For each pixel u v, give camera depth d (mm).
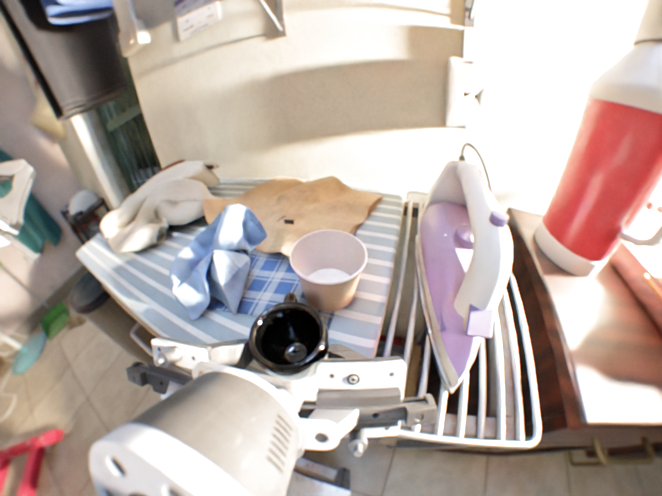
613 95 109
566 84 203
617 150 125
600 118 134
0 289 713
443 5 213
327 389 95
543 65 205
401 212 387
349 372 96
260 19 307
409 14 242
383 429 91
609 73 108
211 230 297
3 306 726
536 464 420
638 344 117
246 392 65
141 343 301
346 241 247
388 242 320
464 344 165
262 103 439
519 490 374
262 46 348
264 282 275
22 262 880
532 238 297
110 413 642
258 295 258
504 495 379
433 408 77
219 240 261
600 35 130
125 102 3478
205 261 214
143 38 350
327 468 504
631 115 99
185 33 345
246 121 481
